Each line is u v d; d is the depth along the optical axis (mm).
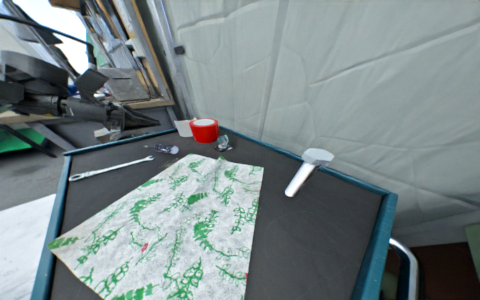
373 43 217
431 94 207
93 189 247
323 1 230
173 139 437
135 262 146
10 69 182
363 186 252
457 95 190
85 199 228
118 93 738
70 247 162
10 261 202
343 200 230
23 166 1390
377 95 245
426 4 170
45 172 1309
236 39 379
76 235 174
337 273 145
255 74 398
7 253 211
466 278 248
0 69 179
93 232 178
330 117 323
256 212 209
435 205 277
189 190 242
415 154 251
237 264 149
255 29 328
